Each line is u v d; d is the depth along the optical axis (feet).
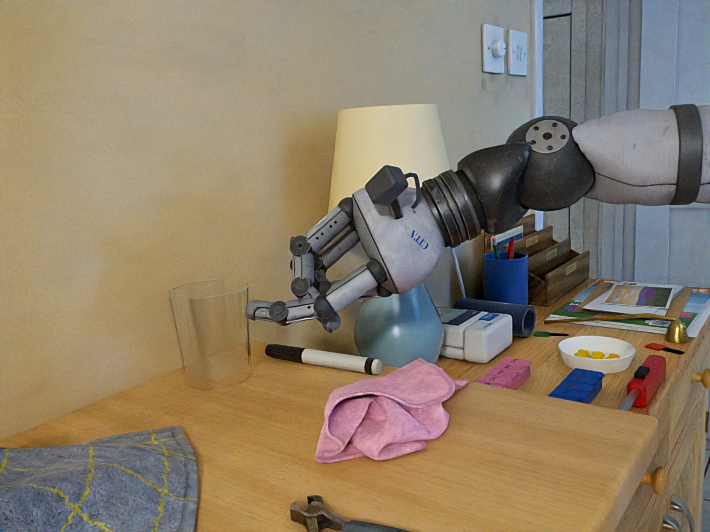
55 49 1.830
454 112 3.770
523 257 3.840
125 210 2.047
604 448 1.525
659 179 1.577
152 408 1.913
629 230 7.669
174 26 2.149
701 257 7.212
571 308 3.748
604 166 1.609
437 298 3.763
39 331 1.849
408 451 1.528
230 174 2.395
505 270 3.695
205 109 2.279
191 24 2.204
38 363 1.854
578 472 1.429
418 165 2.444
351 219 1.738
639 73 7.277
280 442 1.651
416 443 1.559
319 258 1.817
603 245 7.877
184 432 1.742
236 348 2.417
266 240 2.574
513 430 1.641
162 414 1.867
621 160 1.581
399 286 1.685
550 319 3.628
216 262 2.370
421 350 2.637
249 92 2.443
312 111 2.745
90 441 1.667
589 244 8.195
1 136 1.728
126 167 2.039
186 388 2.053
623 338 3.261
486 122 4.126
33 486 1.122
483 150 1.670
